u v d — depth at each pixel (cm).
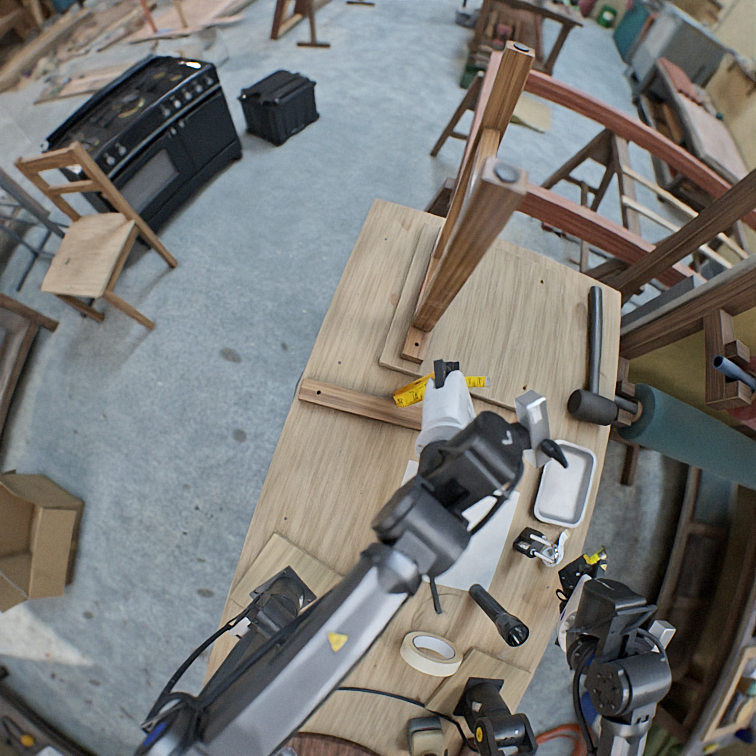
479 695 45.7
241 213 167.8
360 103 190.1
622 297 79.2
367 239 69.8
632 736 15.6
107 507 134.2
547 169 181.1
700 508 114.3
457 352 62.3
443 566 24.6
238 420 144.8
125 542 131.1
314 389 60.6
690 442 61.4
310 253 162.4
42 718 99.0
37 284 159.5
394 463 60.3
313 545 57.0
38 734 80.1
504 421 31.0
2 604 82.1
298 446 60.6
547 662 121.3
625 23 218.7
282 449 60.5
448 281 37.7
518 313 64.3
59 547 112.1
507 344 62.8
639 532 134.8
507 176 19.7
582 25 129.4
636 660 20.5
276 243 163.5
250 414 145.4
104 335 152.3
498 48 181.7
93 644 117.3
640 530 135.0
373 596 22.2
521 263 66.8
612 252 95.5
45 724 98.0
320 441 60.9
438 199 106.9
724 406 38.6
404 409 60.1
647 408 64.5
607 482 140.6
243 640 33.4
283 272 159.9
